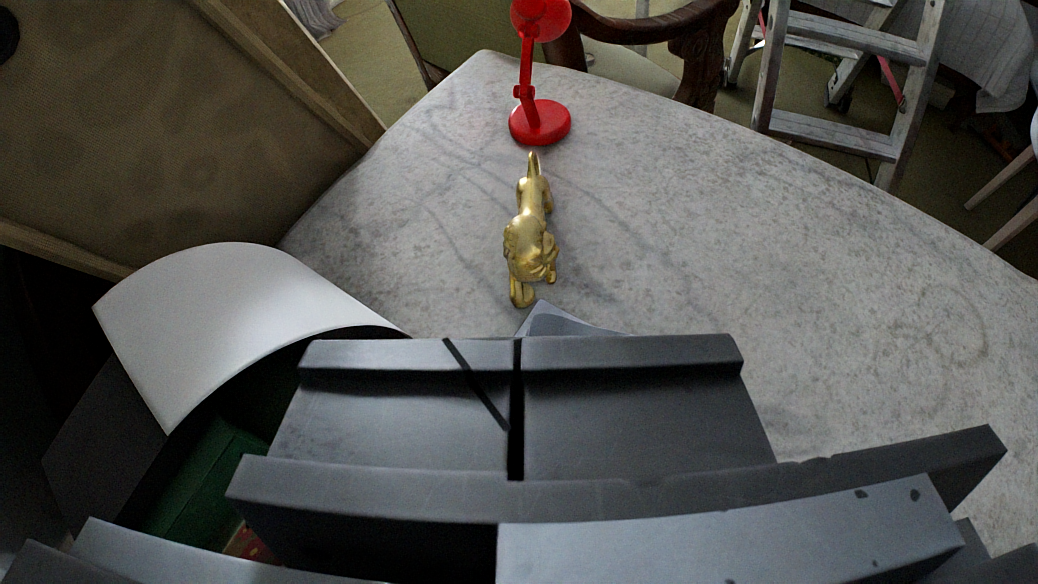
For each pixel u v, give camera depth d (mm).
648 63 978
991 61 951
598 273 252
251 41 223
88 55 150
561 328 157
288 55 924
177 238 241
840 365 204
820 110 1392
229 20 205
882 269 225
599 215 270
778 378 208
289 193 304
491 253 268
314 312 187
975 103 1121
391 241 283
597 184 282
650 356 50
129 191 200
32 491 249
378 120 1261
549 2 249
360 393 51
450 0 651
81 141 166
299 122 288
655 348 51
